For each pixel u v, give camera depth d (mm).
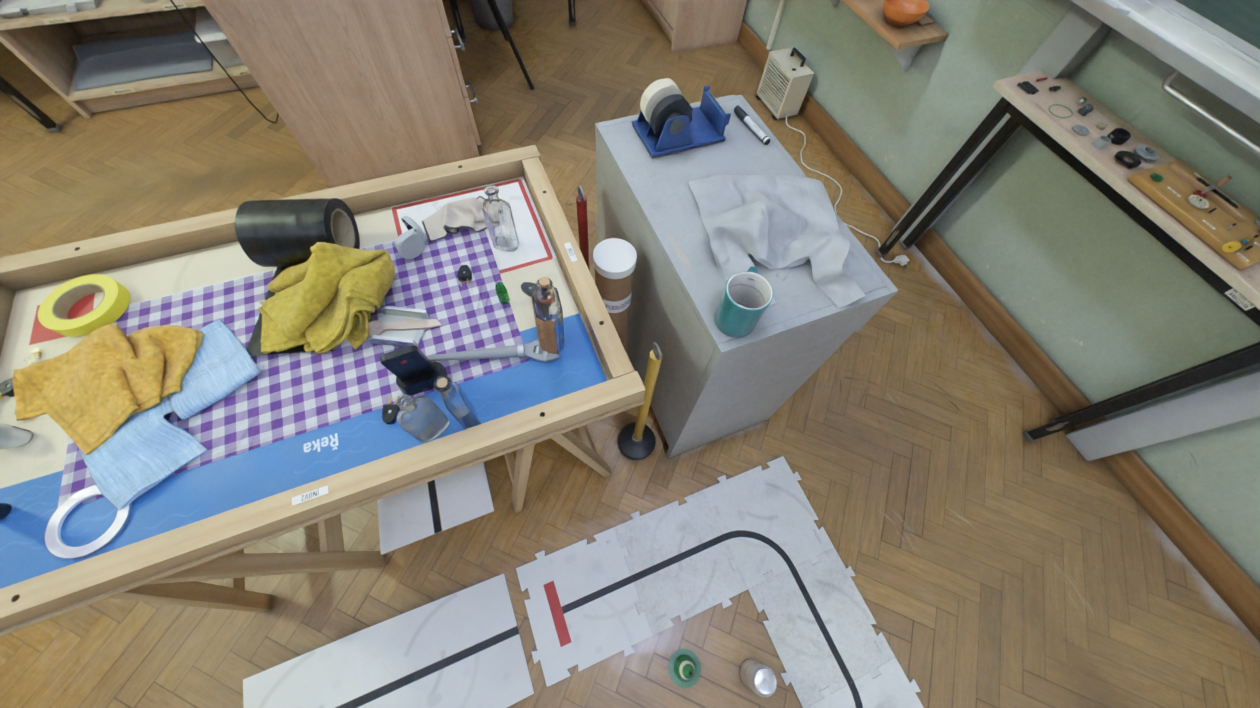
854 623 1261
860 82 1961
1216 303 1182
